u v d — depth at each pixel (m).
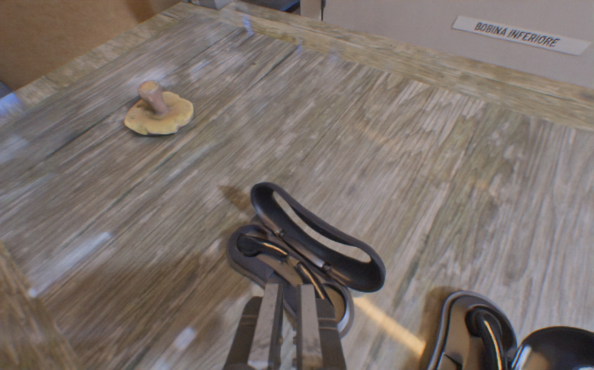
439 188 0.157
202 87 0.236
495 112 0.188
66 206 0.173
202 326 0.125
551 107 0.187
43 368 0.122
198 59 0.264
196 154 0.190
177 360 0.118
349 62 0.238
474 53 0.339
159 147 0.197
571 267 0.126
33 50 0.449
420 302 0.123
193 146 0.195
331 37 0.267
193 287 0.136
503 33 0.305
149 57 0.275
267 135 0.194
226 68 0.250
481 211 0.146
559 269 0.126
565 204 0.144
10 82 0.522
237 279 0.136
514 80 0.206
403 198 0.155
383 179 0.164
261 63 0.250
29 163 0.199
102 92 0.245
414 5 0.342
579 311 0.116
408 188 0.158
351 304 0.120
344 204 0.156
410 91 0.209
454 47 0.348
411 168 0.167
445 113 0.191
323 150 0.181
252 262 0.132
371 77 0.223
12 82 0.519
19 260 0.153
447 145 0.175
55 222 0.167
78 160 0.197
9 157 0.205
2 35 0.423
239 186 0.170
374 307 0.123
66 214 0.169
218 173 0.178
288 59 0.250
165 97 0.211
